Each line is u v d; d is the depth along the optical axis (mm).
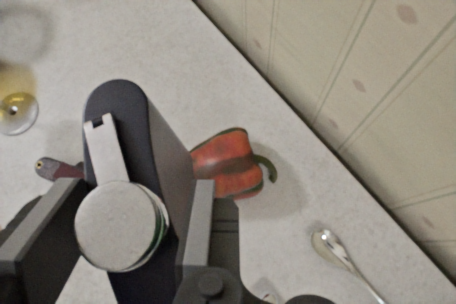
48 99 504
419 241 438
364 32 276
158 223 99
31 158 476
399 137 328
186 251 84
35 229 92
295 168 443
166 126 152
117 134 123
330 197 428
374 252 404
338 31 304
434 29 218
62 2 559
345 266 394
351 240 410
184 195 159
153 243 97
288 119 465
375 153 389
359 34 283
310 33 345
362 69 309
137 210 99
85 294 414
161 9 539
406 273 394
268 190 437
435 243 404
